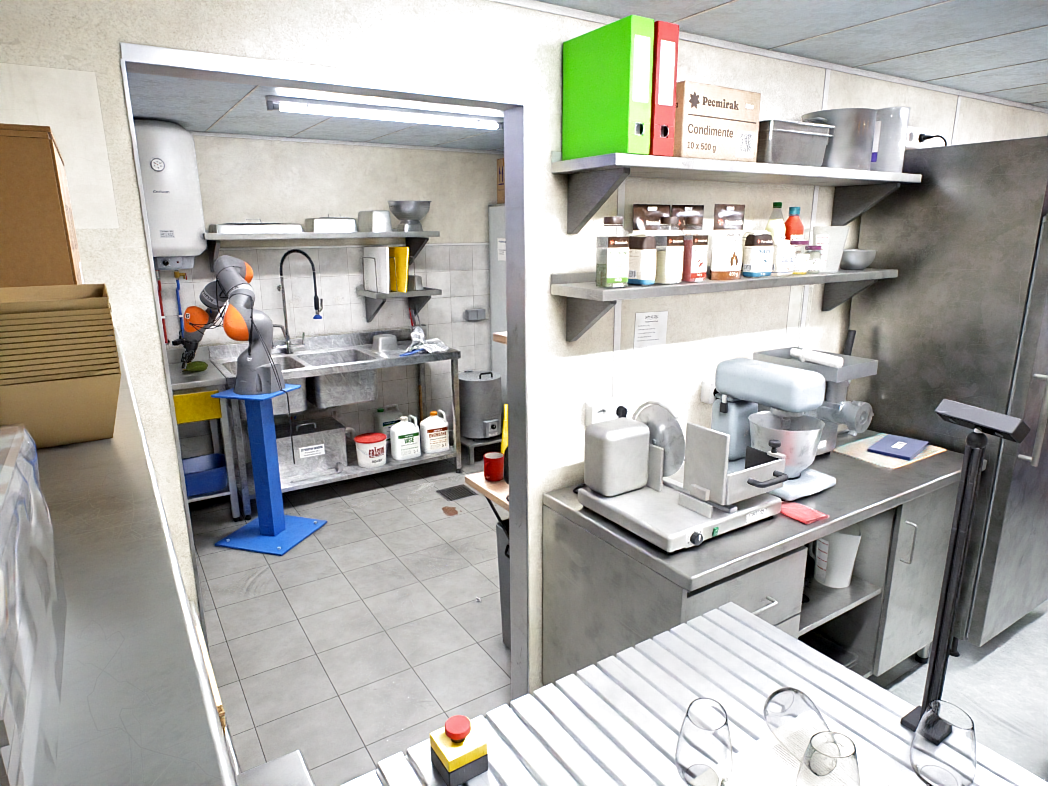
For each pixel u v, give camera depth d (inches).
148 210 139.86
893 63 97.49
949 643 41.82
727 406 87.41
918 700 96.16
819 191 101.84
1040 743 88.02
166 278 159.49
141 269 55.45
